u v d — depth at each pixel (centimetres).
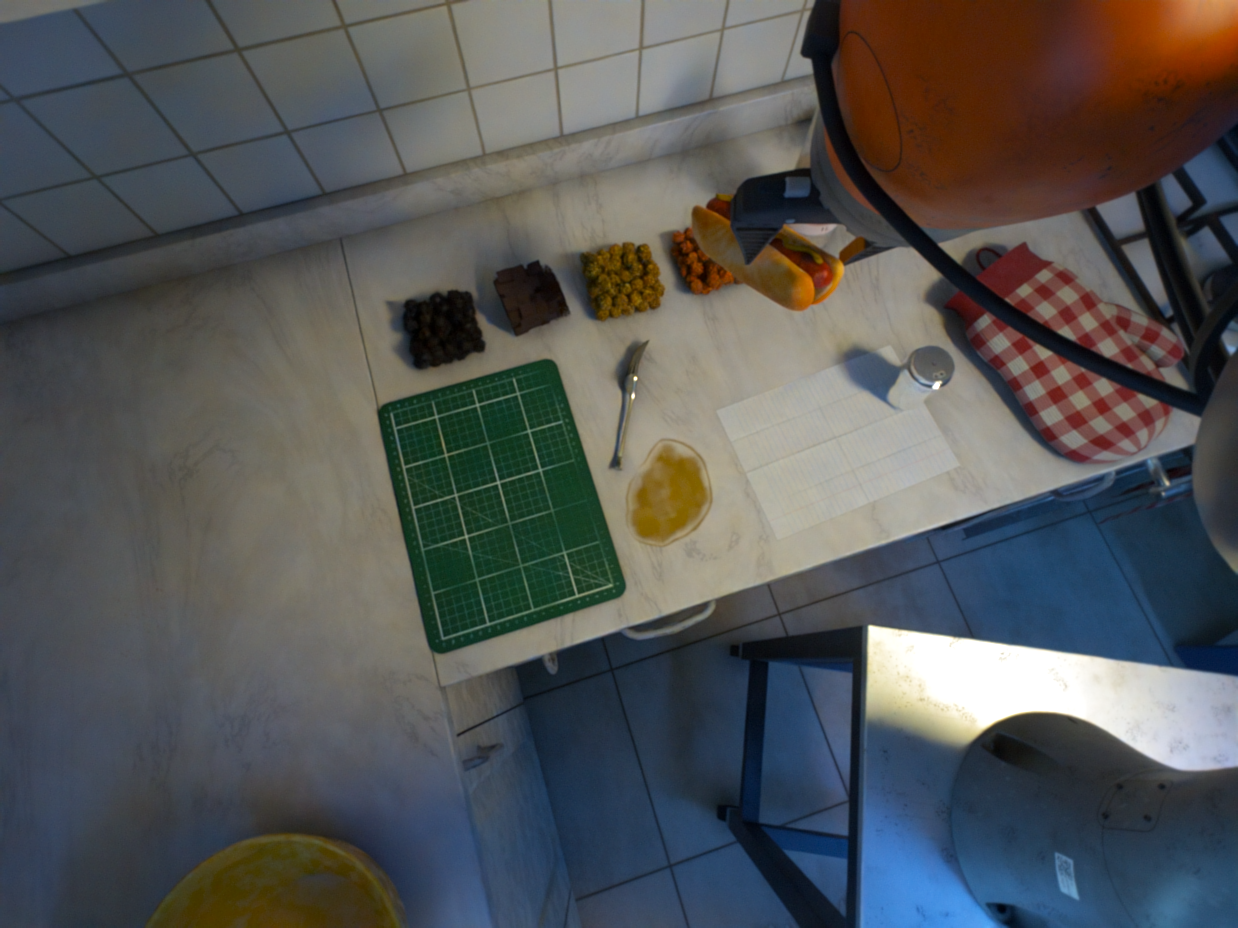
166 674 69.6
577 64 74.5
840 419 78.9
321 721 68.4
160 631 70.9
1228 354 22.7
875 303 83.7
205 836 65.1
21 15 25.5
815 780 148.9
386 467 76.7
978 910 68.6
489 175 83.7
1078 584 162.6
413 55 67.4
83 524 74.4
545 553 73.5
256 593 72.2
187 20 57.9
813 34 23.7
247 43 61.3
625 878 142.8
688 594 72.6
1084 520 167.4
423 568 72.9
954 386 80.3
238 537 74.1
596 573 72.9
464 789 67.5
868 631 77.0
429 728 68.3
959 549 164.9
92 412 78.4
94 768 66.9
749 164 90.0
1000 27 16.9
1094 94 16.7
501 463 76.6
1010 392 80.1
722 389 79.9
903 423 78.8
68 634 70.8
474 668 70.1
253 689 69.3
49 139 63.9
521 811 105.7
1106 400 75.9
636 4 69.7
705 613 82.0
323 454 77.1
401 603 72.0
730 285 84.3
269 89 66.0
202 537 74.0
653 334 82.1
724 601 160.7
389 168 79.9
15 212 70.1
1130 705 74.7
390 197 82.1
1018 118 17.9
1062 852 58.4
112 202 72.6
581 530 74.3
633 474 76.6
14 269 76.9
